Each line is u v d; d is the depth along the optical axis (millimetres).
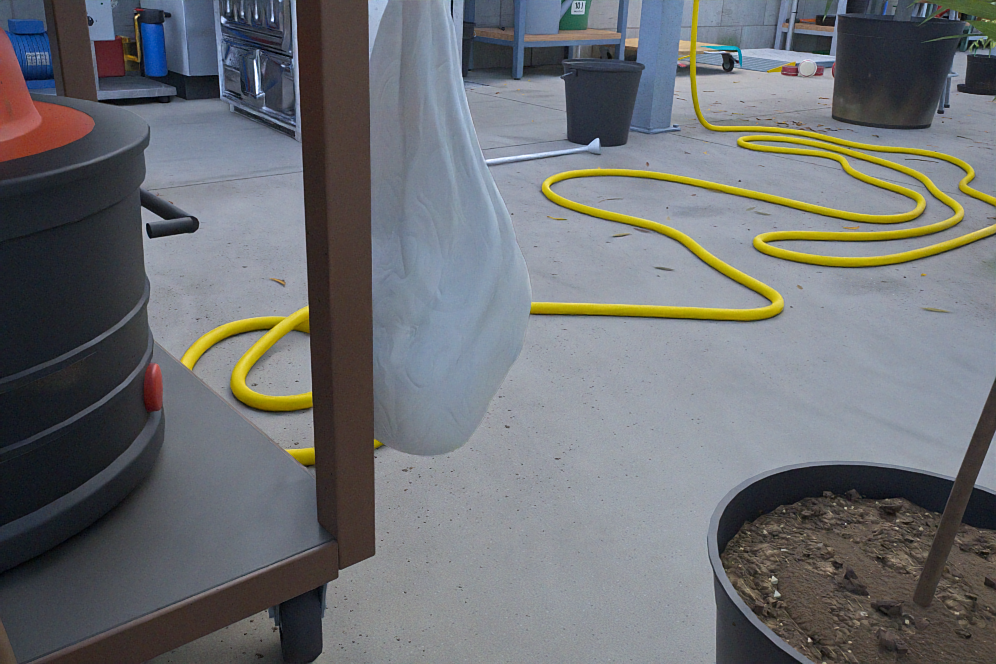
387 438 766
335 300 636
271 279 1751
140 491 763
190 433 856
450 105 668
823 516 692
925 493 706
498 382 759
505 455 1170
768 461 1183
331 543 709
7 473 624
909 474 707
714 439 1232
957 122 3986
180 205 2216
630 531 1025
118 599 637
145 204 840
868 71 3694
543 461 1159
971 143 3499
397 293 710
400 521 1025
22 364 610
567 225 2191
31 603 629
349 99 593
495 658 831
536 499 1078
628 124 3151
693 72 3321
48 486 655
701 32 6235
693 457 1184
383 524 1018
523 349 1488
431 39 675
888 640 552
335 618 872
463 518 1035
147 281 785
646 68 3374
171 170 2551
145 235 1979
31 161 599
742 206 2434
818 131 3614
